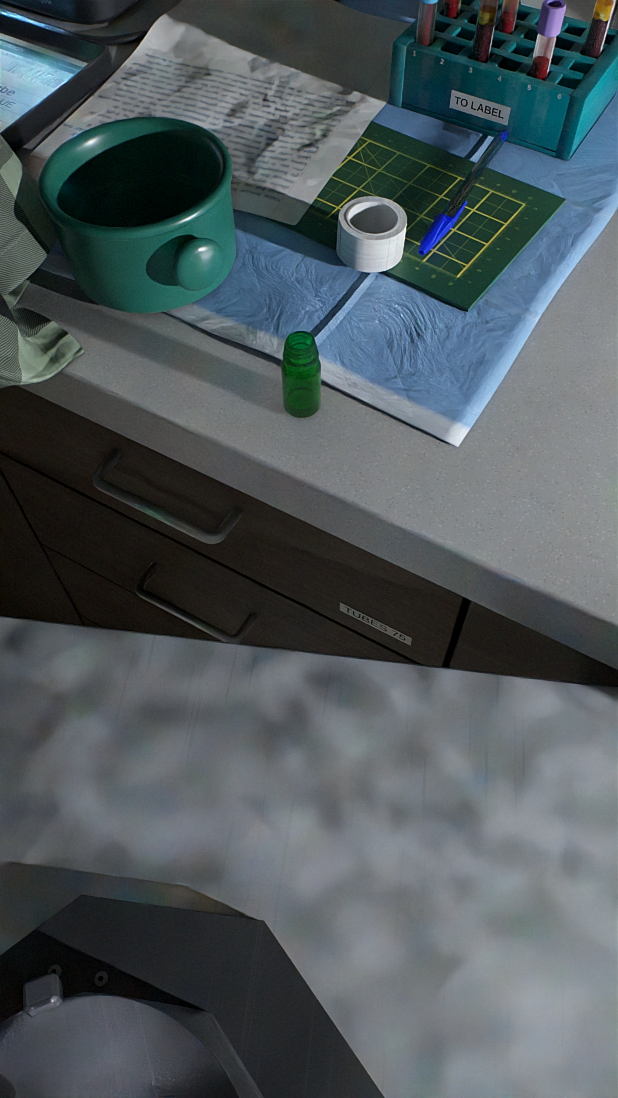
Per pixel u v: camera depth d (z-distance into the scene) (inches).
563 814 15.88
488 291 20.55
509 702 17.08
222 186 18.71
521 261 21.12
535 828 15.75
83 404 20.08
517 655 20.55
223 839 15.70
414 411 18.53
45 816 15.95
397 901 15.10
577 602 16.06
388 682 17.33
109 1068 11.04
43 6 27.39
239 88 25.34
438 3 24.44
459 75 23.06
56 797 16.14
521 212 21.96
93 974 14.20
